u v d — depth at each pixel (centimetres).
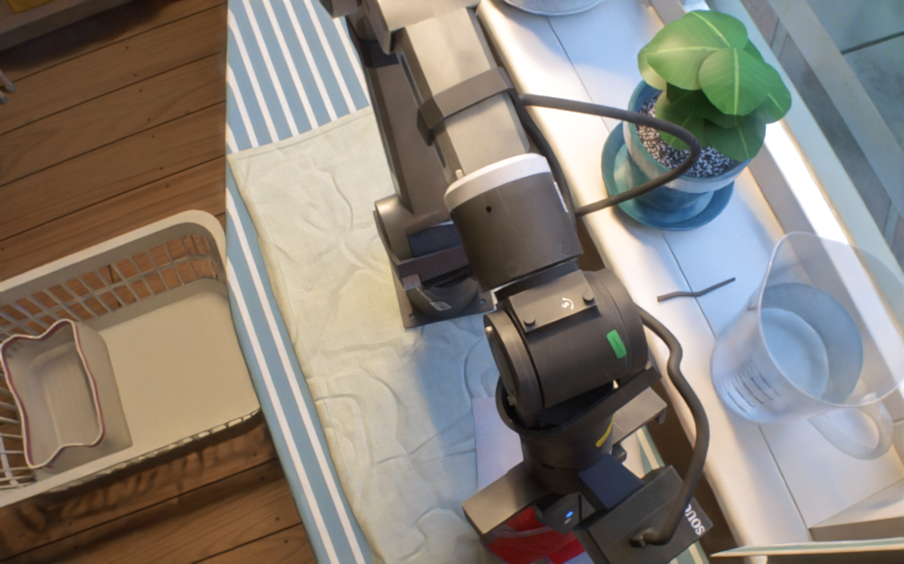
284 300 81.9
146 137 183.3
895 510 56.3
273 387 79.5
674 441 94.7
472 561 74.6
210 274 173.4
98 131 183.6
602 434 47.9
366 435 77.9
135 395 164.3
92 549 154.9
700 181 65.4
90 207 177.6
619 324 41.8
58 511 157.0
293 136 88.0
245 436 162.9
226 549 155.9
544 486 52.5
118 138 183.1
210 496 159.0
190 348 167.6
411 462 77.3
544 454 48.7
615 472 49.5
